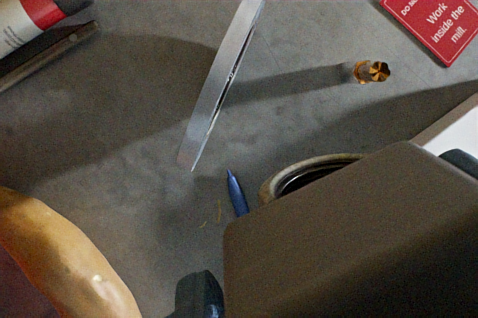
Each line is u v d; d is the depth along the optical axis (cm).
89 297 42.2
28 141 45.8
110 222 46.6
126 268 47.1
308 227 7.3
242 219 8.7
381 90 45.1
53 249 41.8
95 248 44.1
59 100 45.3
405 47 44.6
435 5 44.0
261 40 44.6
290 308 5.7
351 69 39.0
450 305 5.7
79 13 44.4
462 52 44.6
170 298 47.4
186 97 45.2
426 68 44.8
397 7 44.0
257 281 6.5
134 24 44.5
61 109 45.4
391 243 5.9
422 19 44.1
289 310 5.7
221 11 44.4
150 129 45.6
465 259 5.6
